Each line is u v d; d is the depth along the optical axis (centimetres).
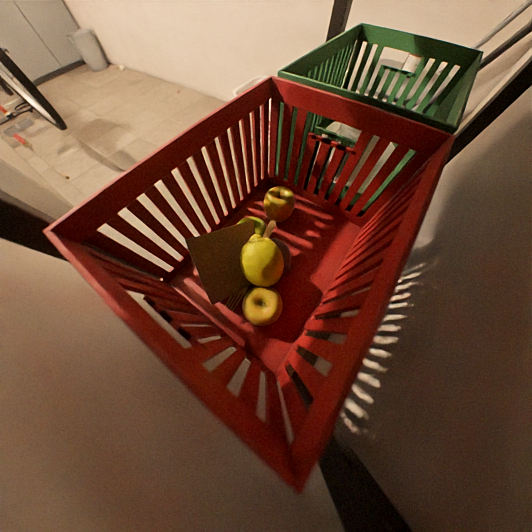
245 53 104.4
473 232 31.6
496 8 48.8
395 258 14.1
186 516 11.3
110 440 12.4
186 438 17.2
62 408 12.0
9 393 10.5
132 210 20.5
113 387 16.7
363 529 11.7
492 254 25.4
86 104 146.6
